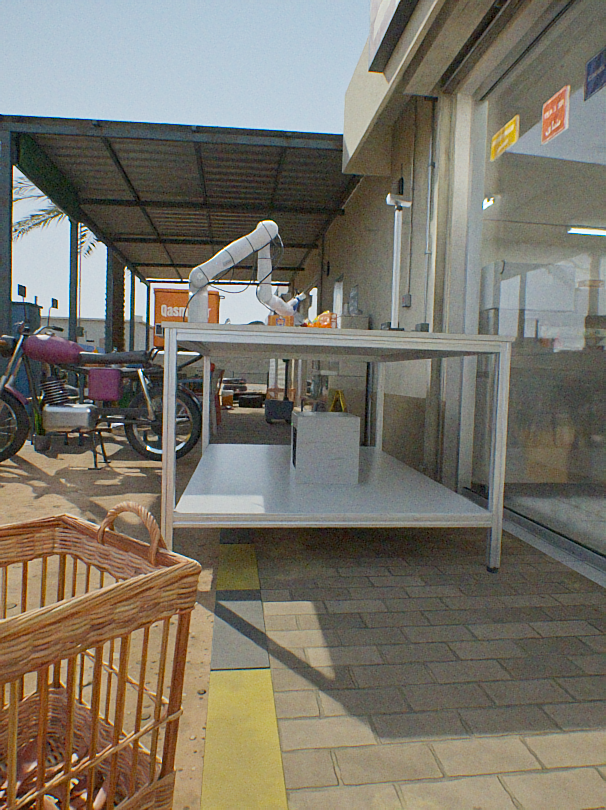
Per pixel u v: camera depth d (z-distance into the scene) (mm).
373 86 3727
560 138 4926
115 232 8155
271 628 1557
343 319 5207
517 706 1214
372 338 1963
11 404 3937
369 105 3830
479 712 1189
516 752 1062
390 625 1599
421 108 4036
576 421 3424
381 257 5055
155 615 782
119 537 946
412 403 4087
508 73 3032
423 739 1094
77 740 996
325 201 6719
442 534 2557
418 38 2836
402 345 1977
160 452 4114
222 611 1650
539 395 3381
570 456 3431
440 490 2447
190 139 4655
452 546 2378
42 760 669
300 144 4784
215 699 1204
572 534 2619
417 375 3992
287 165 5507
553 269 3340
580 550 2269
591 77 2284
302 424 2491
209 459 3112
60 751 1012
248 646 1443
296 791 945
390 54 3284
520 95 4207
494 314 3313
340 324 5207
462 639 1525
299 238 8516
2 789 854
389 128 4788
